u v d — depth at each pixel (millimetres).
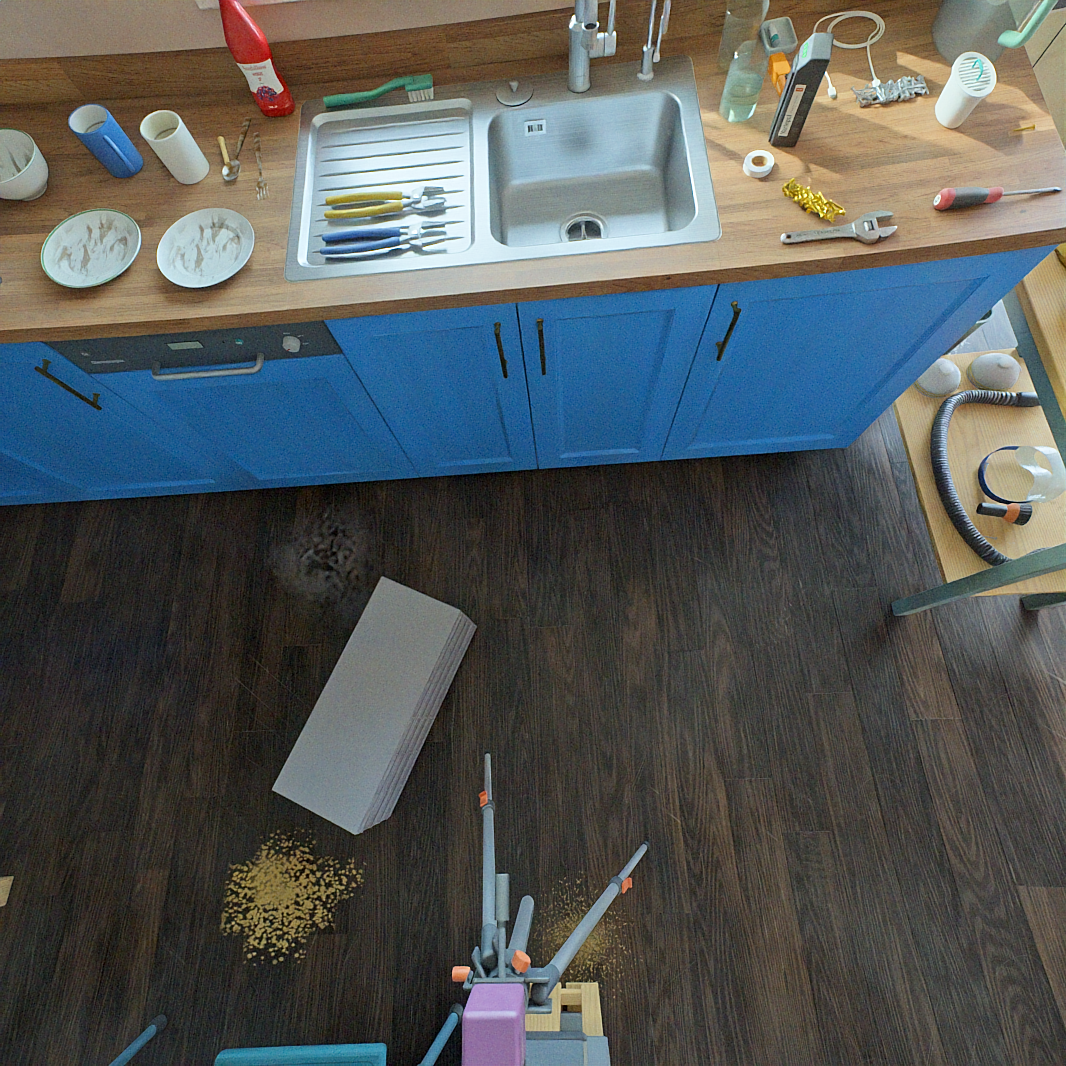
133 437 1585
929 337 1280
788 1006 1427
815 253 1028
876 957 1443
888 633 1681
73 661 1874
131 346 1205
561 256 1076
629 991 1462
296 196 1182
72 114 1171
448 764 1672
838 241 1032
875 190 1059
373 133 1233
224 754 1737
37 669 1876
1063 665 1617
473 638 1784
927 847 1506
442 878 1578
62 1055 1537
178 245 1156
